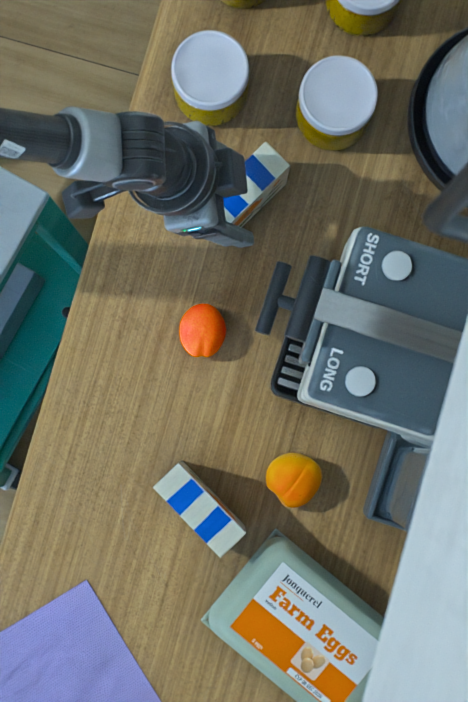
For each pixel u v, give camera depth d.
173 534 1.144
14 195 1.215
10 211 1.214
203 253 1.161
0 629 1.138
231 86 1.088
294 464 1.106
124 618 1.139
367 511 1.097
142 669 1.136
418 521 0.569
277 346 1.155
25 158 0.810
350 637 1.069
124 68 2.086
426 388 0.885
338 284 0.907
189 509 1.063
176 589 1.141
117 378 1.153
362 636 1.069
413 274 0.890
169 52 1.173
